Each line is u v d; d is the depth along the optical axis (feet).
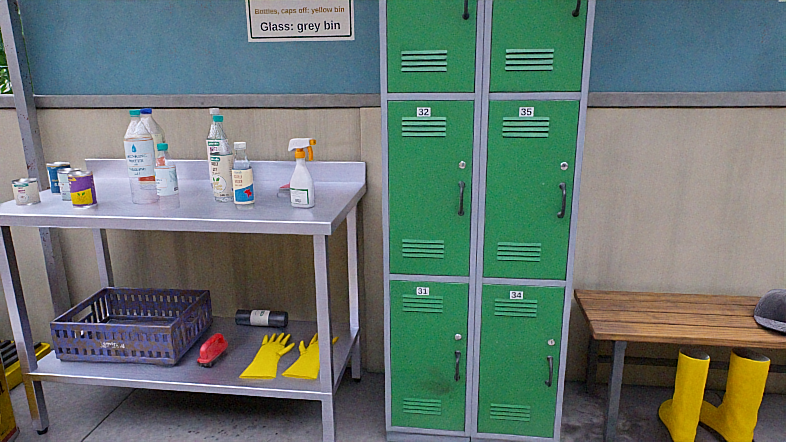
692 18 6.253
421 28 5.159
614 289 7.211
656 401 7.164
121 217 5.555
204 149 7.448
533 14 4.999
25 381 6.441
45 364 6.583
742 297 6.822
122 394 7.450
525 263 5.630
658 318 6.282
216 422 6.836
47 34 7.312
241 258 7.809
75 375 6.338
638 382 7.511
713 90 6.422
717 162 6.626
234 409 7.094
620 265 7.116
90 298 7.201
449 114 5.334
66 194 6.244
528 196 5.444
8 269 6.058
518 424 6.133
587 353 7.498
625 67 6.482
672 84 6.463
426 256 5.743
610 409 6.241
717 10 6.198
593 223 7.018
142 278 8.111
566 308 5.700
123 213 5.691
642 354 7.397
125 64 7.279
